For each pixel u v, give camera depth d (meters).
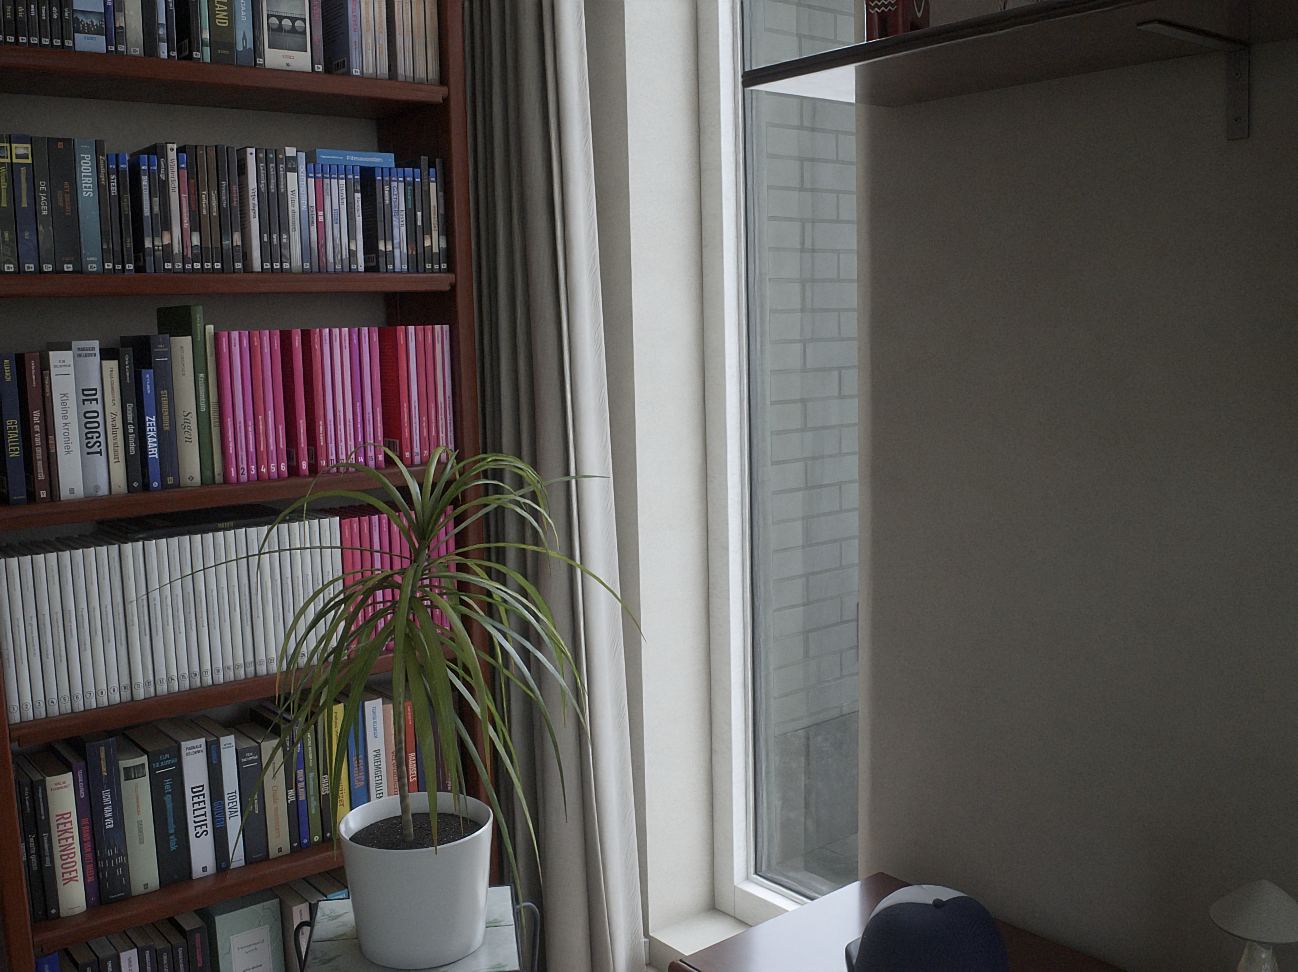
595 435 2.187
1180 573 1.487
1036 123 1.578
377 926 1.662
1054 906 1.672
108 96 1.958
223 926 2.056
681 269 2.315
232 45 1.874
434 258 2.119
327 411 2.024
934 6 1.680
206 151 1.867
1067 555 1.607
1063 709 1.633
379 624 2.113
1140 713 1.546
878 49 1.400
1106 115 1.501
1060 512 1.609
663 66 2.249
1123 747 1.569
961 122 1.666
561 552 2.158
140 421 1.869
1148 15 1.214
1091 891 1.625
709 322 2.342
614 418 2.325
